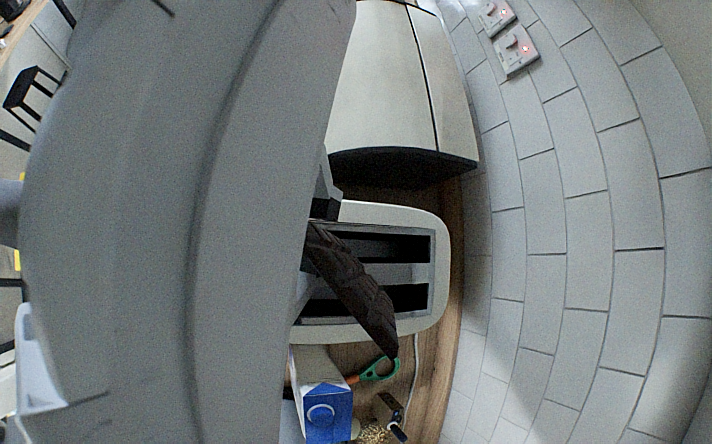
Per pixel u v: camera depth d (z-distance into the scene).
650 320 0.085
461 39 0.401
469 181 0.441
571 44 0.163
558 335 0.219
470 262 0.432
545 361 0.227
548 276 0.258
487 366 0.341
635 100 0.098
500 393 0.291
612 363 0.118
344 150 0.316
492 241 0.381
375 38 0.326
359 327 0.244
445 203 0.499
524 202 0.313
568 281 0.222
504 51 0.289
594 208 0.187
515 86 0.297
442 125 0.314
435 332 0.487
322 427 0.216
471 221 0.436
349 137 0.319
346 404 0.228
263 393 0.053
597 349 0.148
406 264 0.266
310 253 0.088
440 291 0.278
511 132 0.327
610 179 0.159
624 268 0.136
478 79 0.382
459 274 0.446
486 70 0.355
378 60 0.320
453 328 0.440
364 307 0.083
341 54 0.068
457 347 0.432
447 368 0.432
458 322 0.437
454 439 0.353
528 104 0.280
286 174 0.054
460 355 0.419
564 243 0.235
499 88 0.336
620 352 0.113
